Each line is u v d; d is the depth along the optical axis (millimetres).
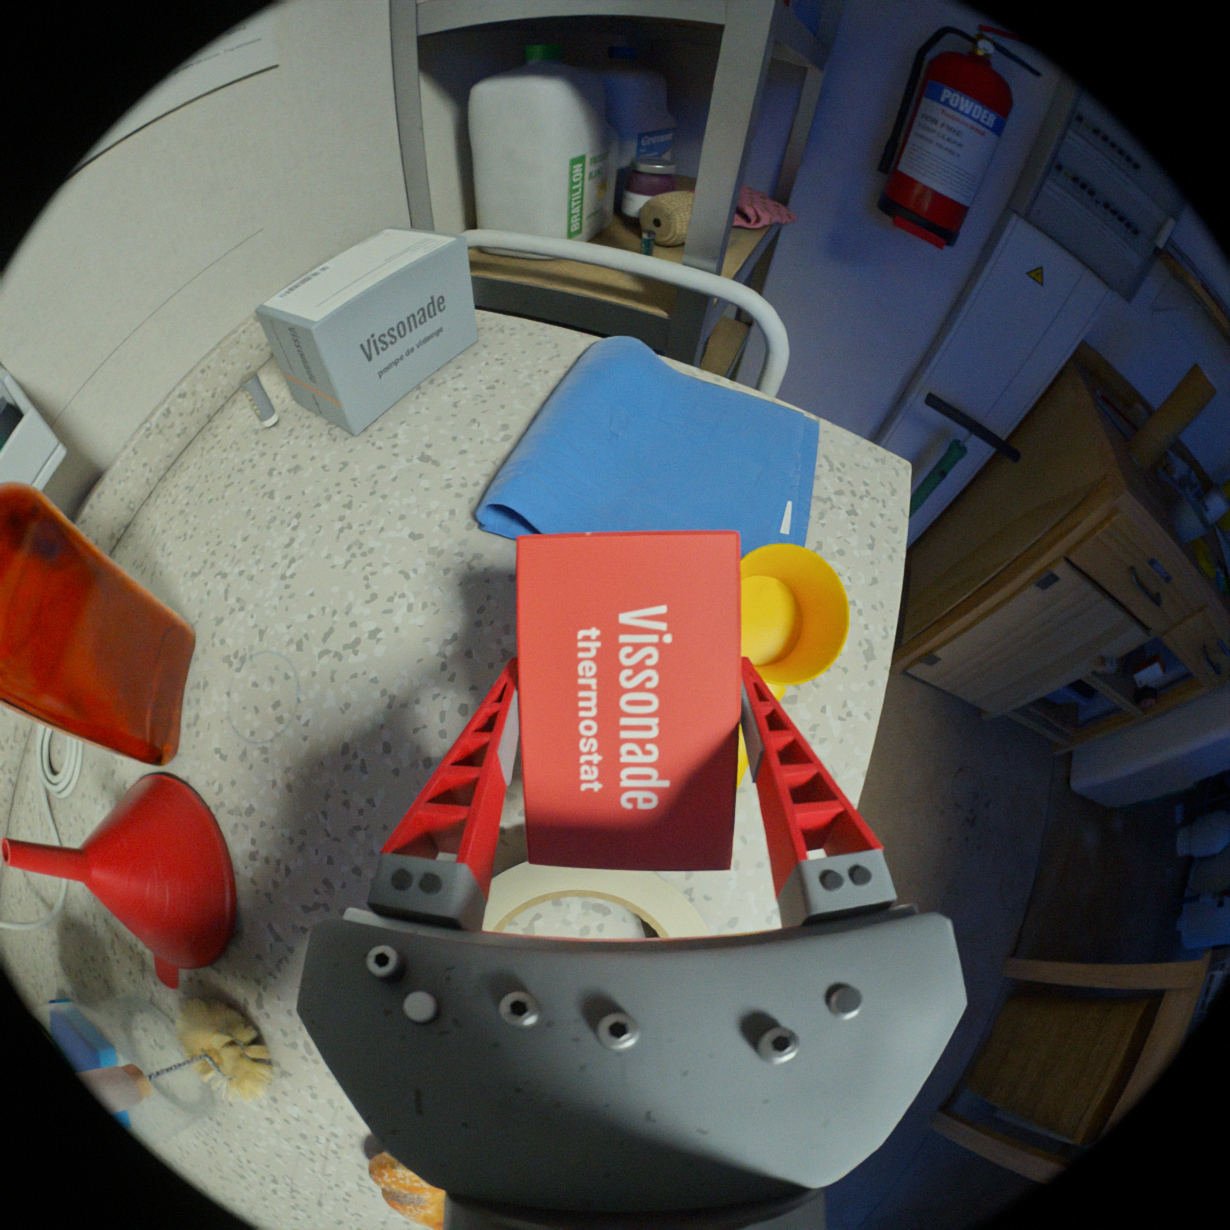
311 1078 139
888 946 65
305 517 269
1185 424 349
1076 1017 523
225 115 126
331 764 214
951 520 1079
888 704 1184
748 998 61
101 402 193
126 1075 53
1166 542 433
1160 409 390
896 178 473
